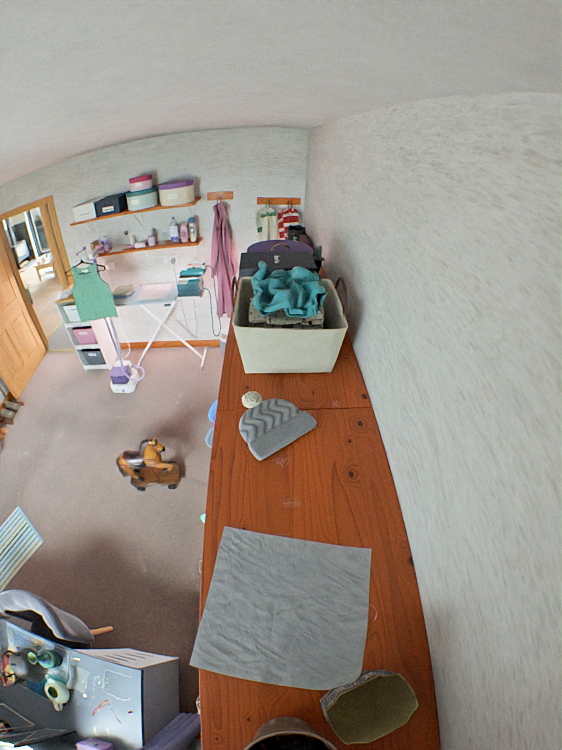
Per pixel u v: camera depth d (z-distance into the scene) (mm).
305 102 711
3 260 2339
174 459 2438
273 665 417
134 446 2496
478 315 419
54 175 1955
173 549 1861
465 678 279
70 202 2196
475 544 384
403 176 614
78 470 2237
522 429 320
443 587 446
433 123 428
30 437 2410
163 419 2748
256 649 443
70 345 3555
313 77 400
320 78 403
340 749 255
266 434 837
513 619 245
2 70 93
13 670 470
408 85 353
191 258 2824
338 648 446
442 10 91
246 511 692
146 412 2796
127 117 676
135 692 674
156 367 3280
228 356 1117
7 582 1309
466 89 277
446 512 491
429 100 411
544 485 265
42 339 3341
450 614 397
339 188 1245
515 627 234
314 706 343
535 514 270
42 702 453
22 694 433
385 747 245
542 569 230
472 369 443
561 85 119
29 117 291
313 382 1031
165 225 2552
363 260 1002
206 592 534
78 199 2197
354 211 1054
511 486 328
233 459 802
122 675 725
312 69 345
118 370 2860
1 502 1818
